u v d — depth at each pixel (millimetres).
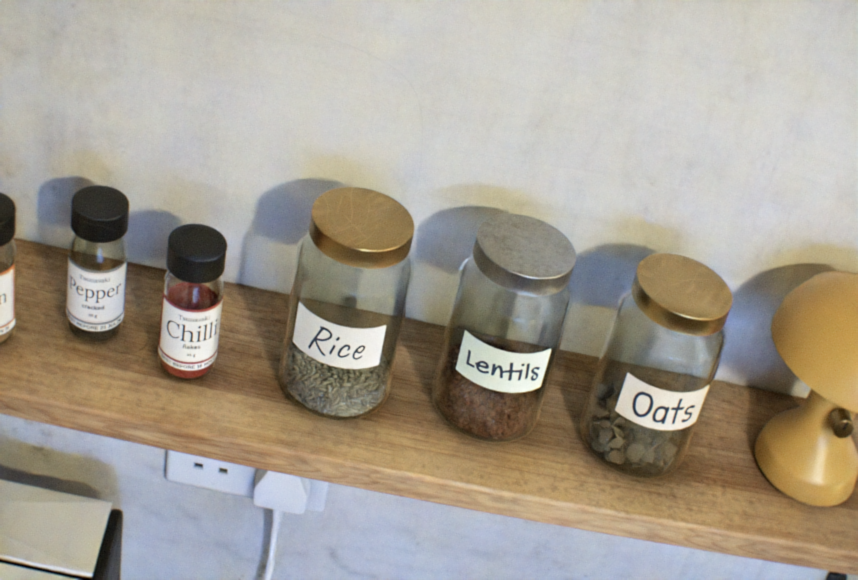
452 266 995
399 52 902
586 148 935
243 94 924
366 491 1124
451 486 887
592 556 1155
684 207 957
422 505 1130
